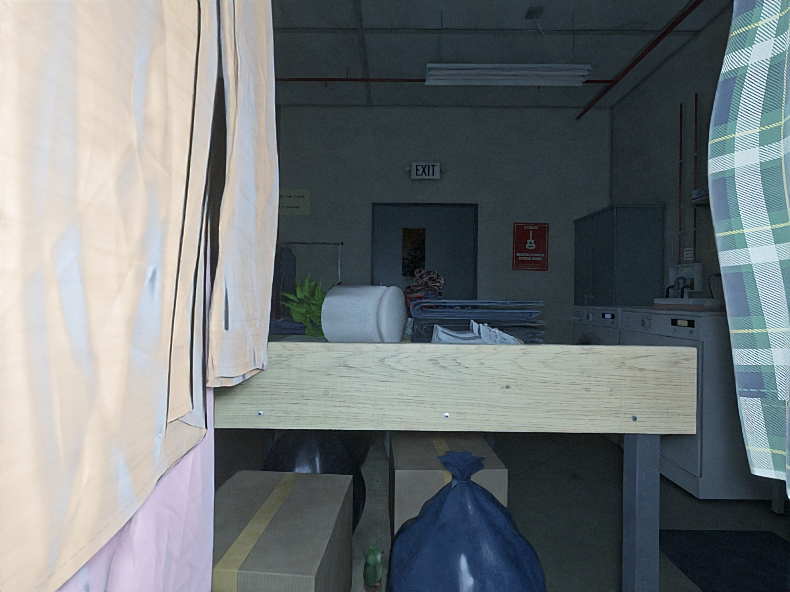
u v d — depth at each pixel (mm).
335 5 2826
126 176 141
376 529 1441
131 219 144
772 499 1866
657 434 646
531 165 4300
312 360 611
